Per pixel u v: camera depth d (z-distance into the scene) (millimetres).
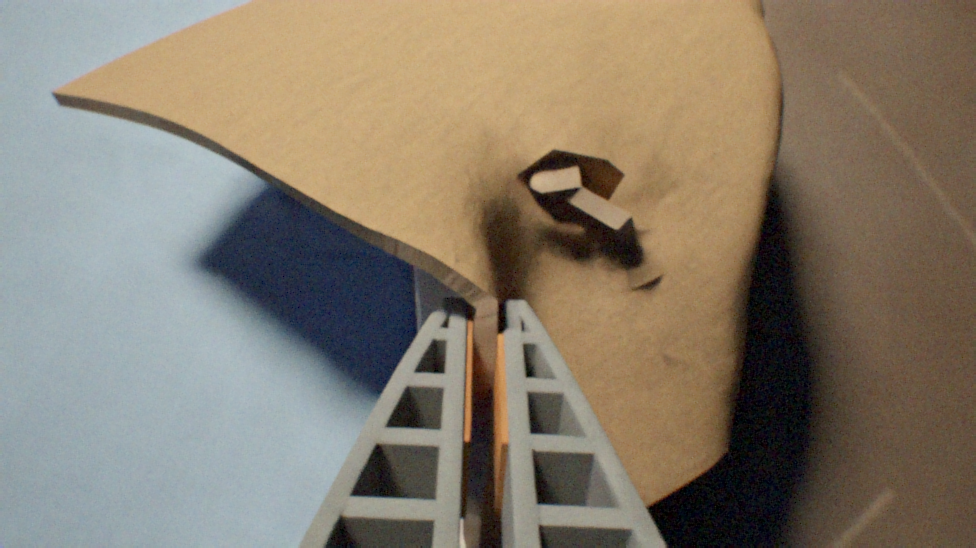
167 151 258
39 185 252
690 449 177
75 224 248
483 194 154
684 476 178
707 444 177
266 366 236
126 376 233
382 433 116
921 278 255
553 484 117
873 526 229
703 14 177
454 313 148
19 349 235
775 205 262
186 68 186
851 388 242
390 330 241
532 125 157
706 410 175
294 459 227
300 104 158
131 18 274
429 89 159
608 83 164
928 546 228
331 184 145
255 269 246
